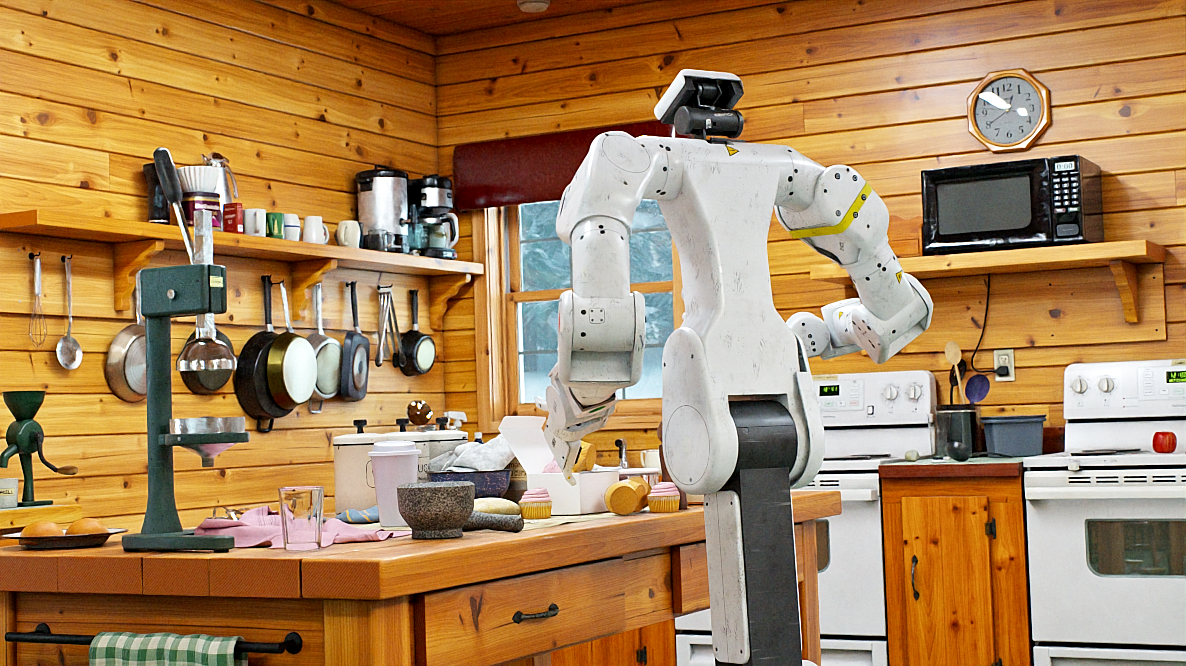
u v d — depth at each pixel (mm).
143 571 2490
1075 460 5221
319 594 2338
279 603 2440
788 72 6454
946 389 6126
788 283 6427
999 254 5692
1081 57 5936
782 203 2861
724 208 2739
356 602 2362
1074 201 5565
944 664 5361
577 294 2505
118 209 5510
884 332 2988
